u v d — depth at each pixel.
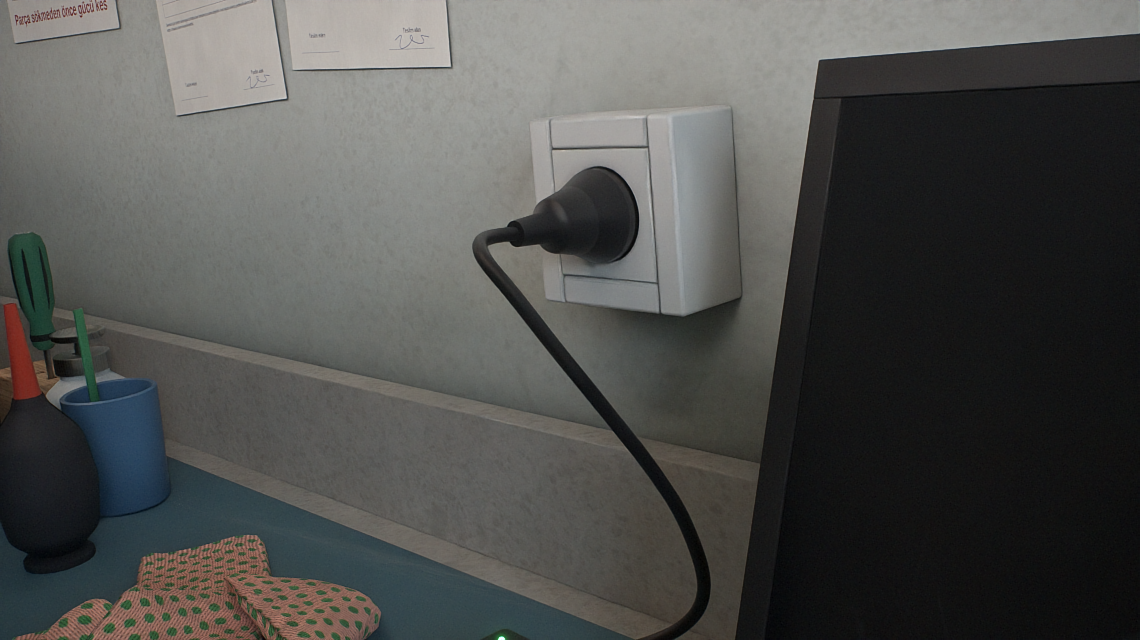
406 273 0.632
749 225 0.457
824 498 0.345
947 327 0.321
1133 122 0.290
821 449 0.347
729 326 0.476
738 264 0.462
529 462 0.554
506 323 0.580
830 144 0.355
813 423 0.350
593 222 0.437
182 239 0.820
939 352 0.322
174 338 0.835
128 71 0.824
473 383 0.610
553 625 0.512
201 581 0.569
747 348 0.472
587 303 0.477
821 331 0.352
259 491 0.727
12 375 0.611
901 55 0.340
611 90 0.494
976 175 0.320
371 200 0.641
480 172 0.569
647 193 0.440
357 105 0.631
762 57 0.436
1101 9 0.345
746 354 0.473
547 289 0.493
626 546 0.517
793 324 0.358
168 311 0.864
